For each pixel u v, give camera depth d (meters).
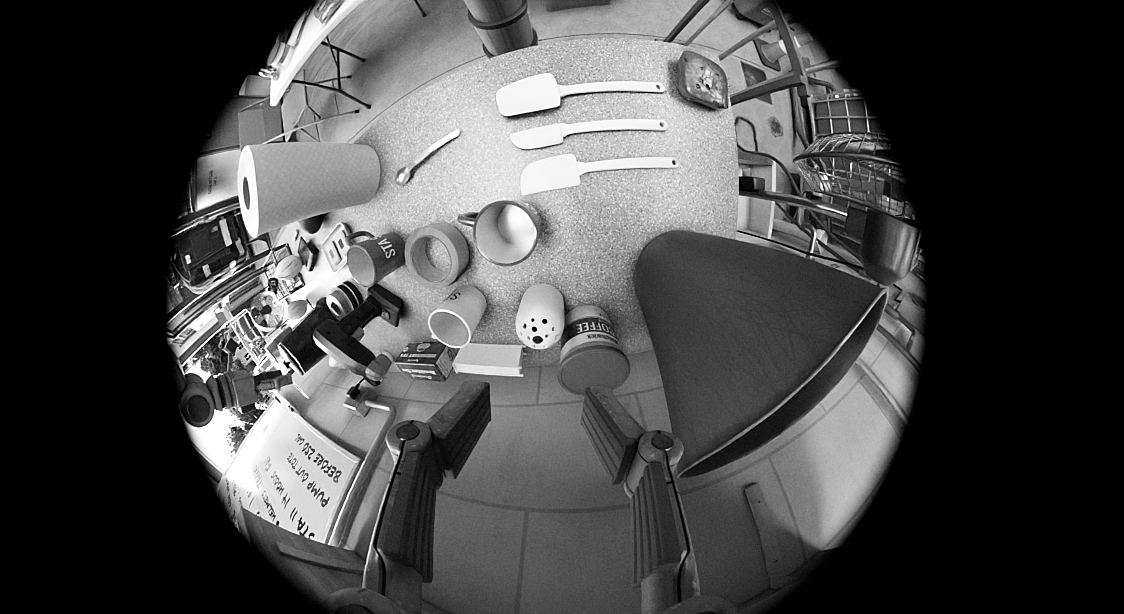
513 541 0.161
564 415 0.346
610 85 0.172
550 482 0.240
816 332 0.050
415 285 0.368
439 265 0.343
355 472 0.228
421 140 0.223
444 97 0.187
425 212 0.290
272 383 0.141
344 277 0.364
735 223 0.260
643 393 0.342
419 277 0.307
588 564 0.121
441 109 0.198
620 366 0.275
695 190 0.245
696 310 0.154
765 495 0.100
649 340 0.411
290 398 0.454
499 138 0.230
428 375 0.402
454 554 0.136
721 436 0.082
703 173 0.228
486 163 0.251
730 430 0.078
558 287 0.356
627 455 0.050
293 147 0.077
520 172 0.258
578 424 0.323
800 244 0.684
